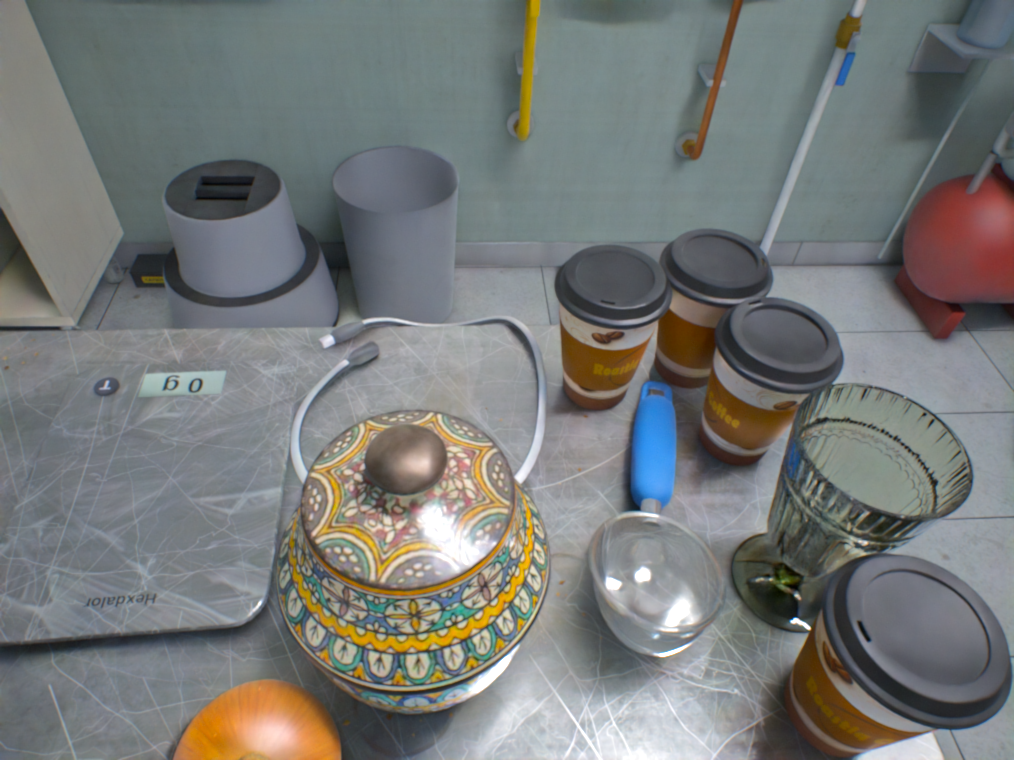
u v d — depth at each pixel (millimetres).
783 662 431
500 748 390
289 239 1669
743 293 497
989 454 1695
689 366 561
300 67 1647
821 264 2188
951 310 1906
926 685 309
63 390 551
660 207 2004
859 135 1882
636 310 475
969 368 1898
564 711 405
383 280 1729
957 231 1776
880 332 1981
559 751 391
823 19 1653
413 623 304
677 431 553
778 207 1930
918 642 325
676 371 573
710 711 409
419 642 309
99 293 1931
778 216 1947
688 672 424
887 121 1858
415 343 607
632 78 1723
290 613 331
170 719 392
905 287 2092
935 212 1841
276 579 351
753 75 1739
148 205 1883
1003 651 321
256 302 1640
